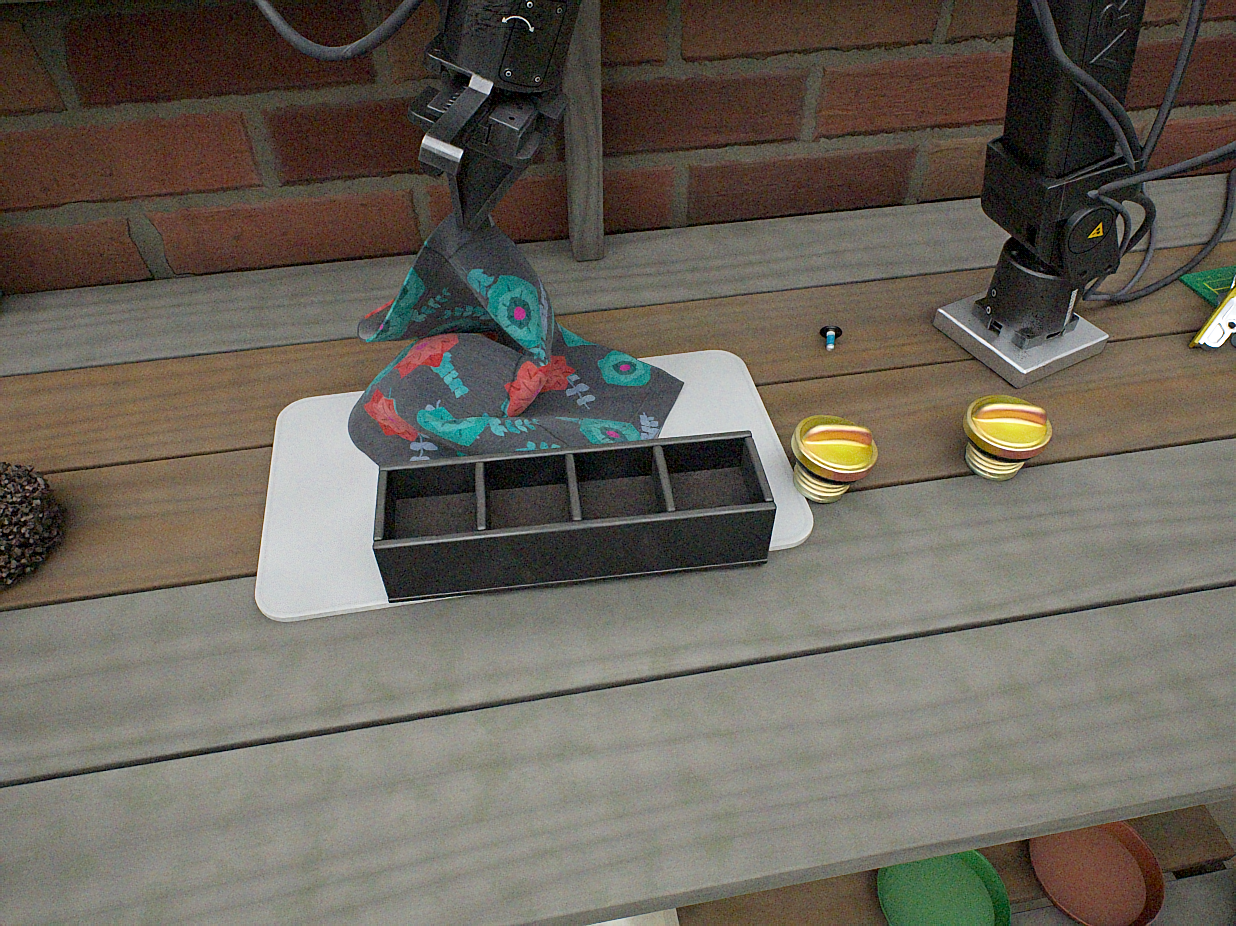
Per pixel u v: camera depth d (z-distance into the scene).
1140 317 0.701
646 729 0.456
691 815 0.425
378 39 0.396
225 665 0.484
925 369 0.657
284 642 0.494
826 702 0.467
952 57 0.749
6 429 0.615
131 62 0.640
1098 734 0.454
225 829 0.421
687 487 0.536
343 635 0.497
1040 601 0.511
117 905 0.398
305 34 0.647
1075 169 0.559
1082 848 1.022
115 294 0.728
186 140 0.685
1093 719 0.459
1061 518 0.555
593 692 0.471
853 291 0.727
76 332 0.692
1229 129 0.851
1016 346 0.648
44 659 0.487
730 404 0.625
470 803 0.430
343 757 0.446
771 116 0.757
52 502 0.540
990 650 0.489
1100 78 0.502
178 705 0.467
